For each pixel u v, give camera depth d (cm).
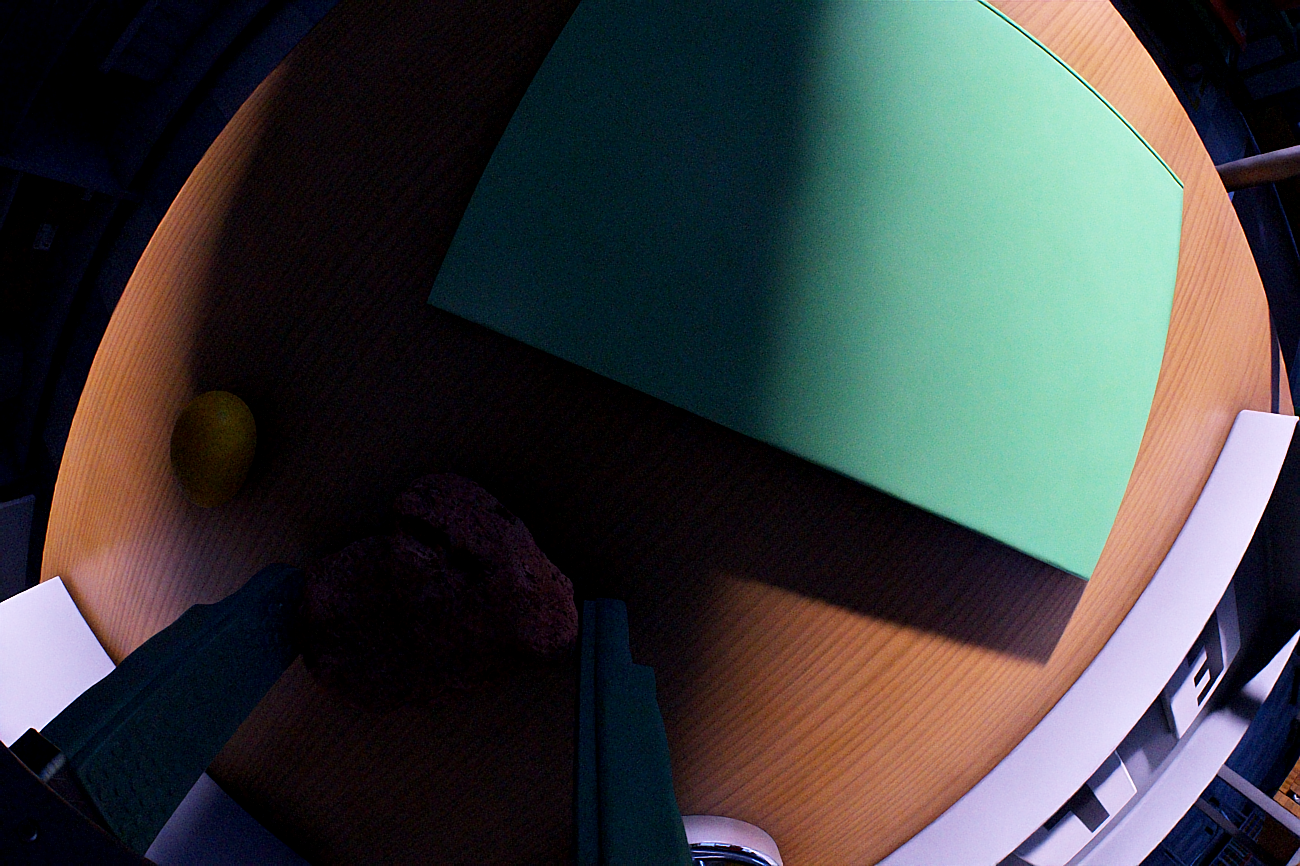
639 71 11.5
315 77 11.6
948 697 15.3
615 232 12.0
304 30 76.8
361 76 11.8
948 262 12.6
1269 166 12.7
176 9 54.1
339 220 12.3
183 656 6.6
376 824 14.3
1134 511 15.3
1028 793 13.6
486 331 12.9
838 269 12.4
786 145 12.0
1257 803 28.0
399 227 12.5
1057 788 12.7
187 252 11.8
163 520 12.6
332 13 11.3
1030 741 15.4
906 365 12.8
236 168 11.7
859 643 14.7
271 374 12.5
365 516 13.2
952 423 13.1
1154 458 15.1
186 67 66.7
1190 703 16.1
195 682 6.6
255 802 13.9
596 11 11.2
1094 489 13.8
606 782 6.6
